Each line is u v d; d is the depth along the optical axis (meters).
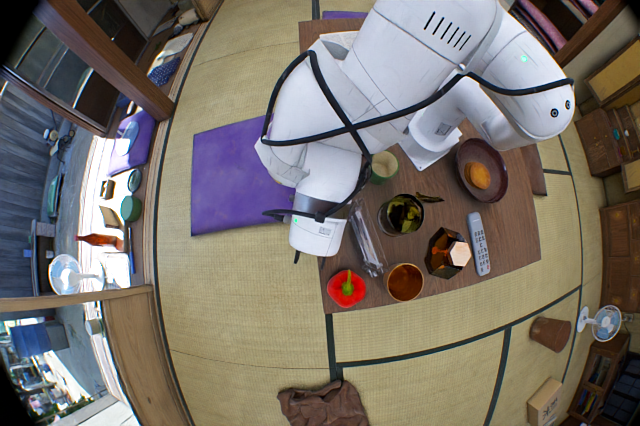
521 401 0.651
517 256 0.482
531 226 0.494
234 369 0.740
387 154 0.456
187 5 0.973
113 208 0.826
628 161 0.424
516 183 0.515
